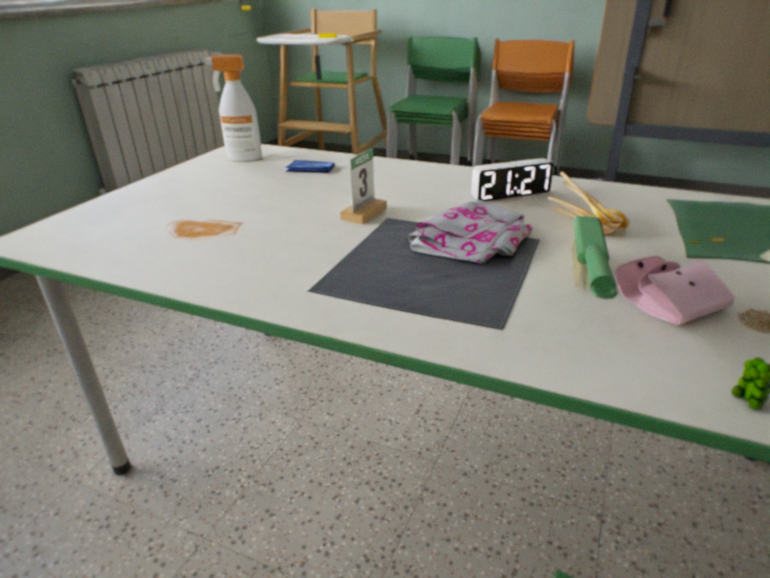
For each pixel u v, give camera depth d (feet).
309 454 4.617
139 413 5.095
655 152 9.599
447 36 10.080
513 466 4.460
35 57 7.308
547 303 2.669
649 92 8.380
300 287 2.856
